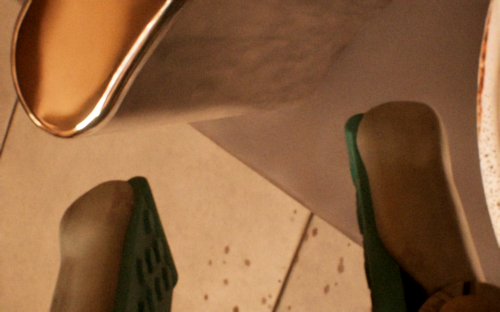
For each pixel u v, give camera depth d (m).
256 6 0.212
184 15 0.184
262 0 0.211
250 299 0.888
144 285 0.133
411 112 0.132
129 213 0.136
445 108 0.303
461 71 0.301
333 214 0.317
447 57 0.302
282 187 0.323
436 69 0.304
